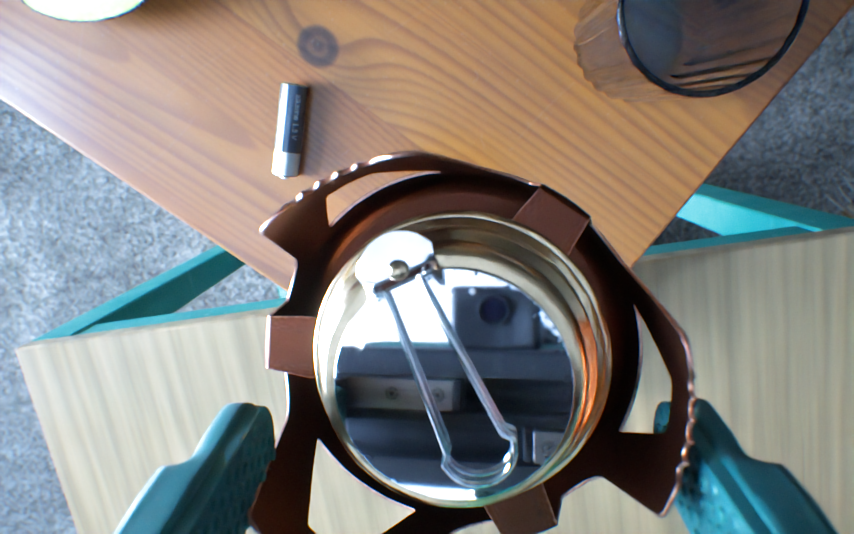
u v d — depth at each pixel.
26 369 0.428
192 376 0.421
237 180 0.341
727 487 0.109
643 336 0.395
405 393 0.132
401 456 0.135
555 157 0.327
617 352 0.177
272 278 0.355
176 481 0.116
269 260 0.352
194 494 0.114
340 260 0.188
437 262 0.130
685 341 0.113
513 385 0.129
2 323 1.185
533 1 0.308
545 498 0.152
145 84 0.331
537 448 0.130
